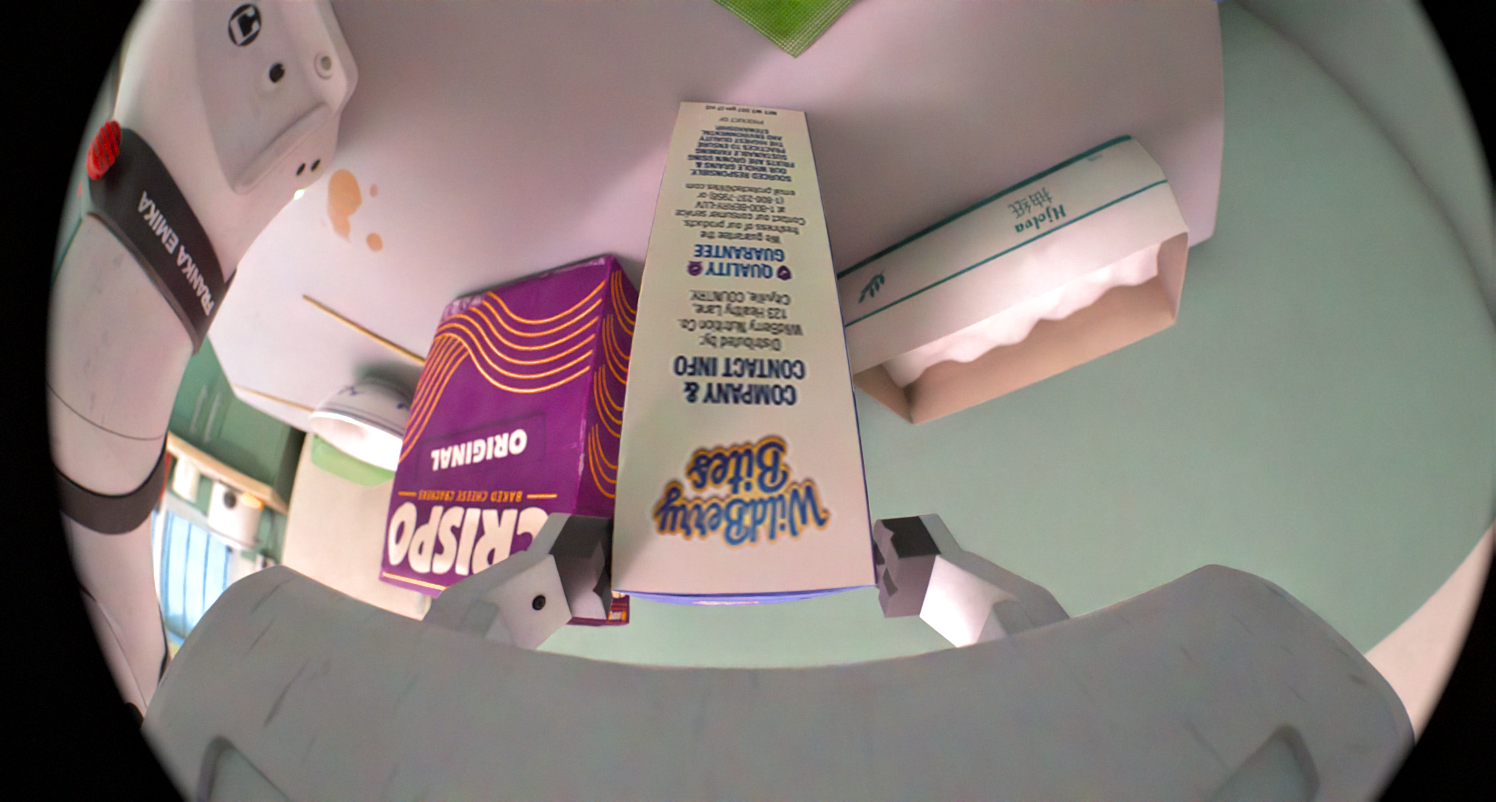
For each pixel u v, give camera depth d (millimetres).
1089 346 272
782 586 92
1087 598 250
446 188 204
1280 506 169
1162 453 251
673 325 121
